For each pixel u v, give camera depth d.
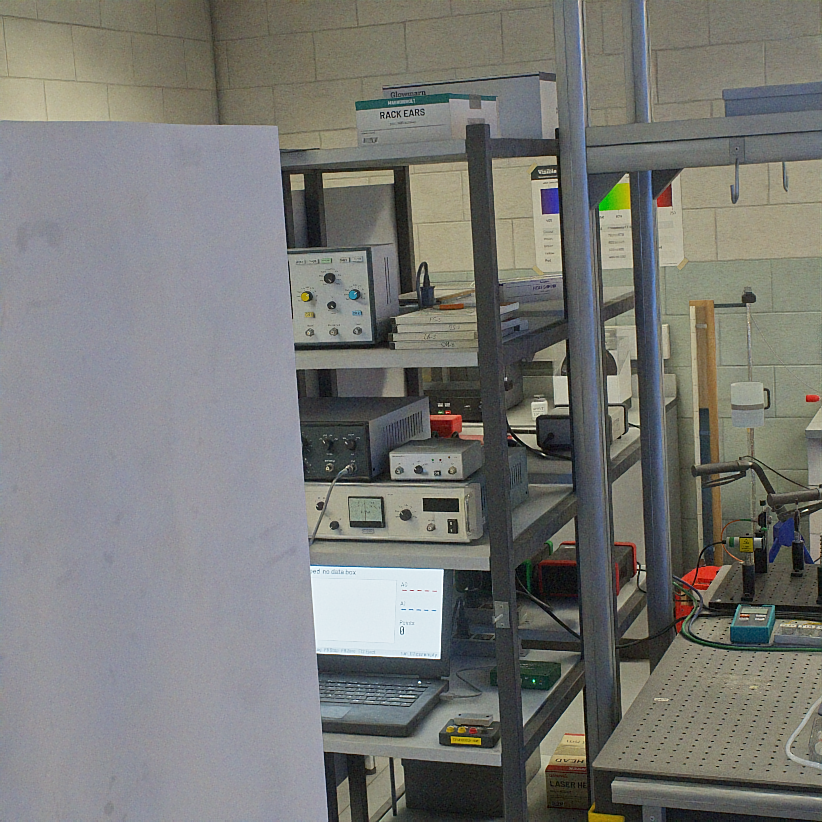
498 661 2.363
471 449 2.468
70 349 0.873
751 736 2.390
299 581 1.151
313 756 1.173
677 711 2.521
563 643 5.694
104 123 0.893
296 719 1.145
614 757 2.342
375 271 2.433
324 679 2.732
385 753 2.462
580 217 2.515
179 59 6.144
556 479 2.956
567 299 2.547
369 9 6.130
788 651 2.789
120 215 0.907
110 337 0.900
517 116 3.005
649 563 3.090
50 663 0.851
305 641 1.160
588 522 2.599
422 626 2.717
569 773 3.296
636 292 3.009
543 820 3.263
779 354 5.763
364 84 6.190
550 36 5.881
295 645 1.145
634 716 2.511
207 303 1.030
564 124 2.499
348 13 6.165
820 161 5.594
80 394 0.881
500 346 2.297
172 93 6.091
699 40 5.680
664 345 5.867
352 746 2.482
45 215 0.852
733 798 2.206
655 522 3.077
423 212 6.188
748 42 5.617
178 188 0.991
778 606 3.031
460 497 2.411
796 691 2.578
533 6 5.886
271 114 6.361
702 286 5.827
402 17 6.085
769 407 5.532
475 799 3.306
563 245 2.720
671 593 3.117
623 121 5.833
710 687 2.626
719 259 5.787
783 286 5.717
